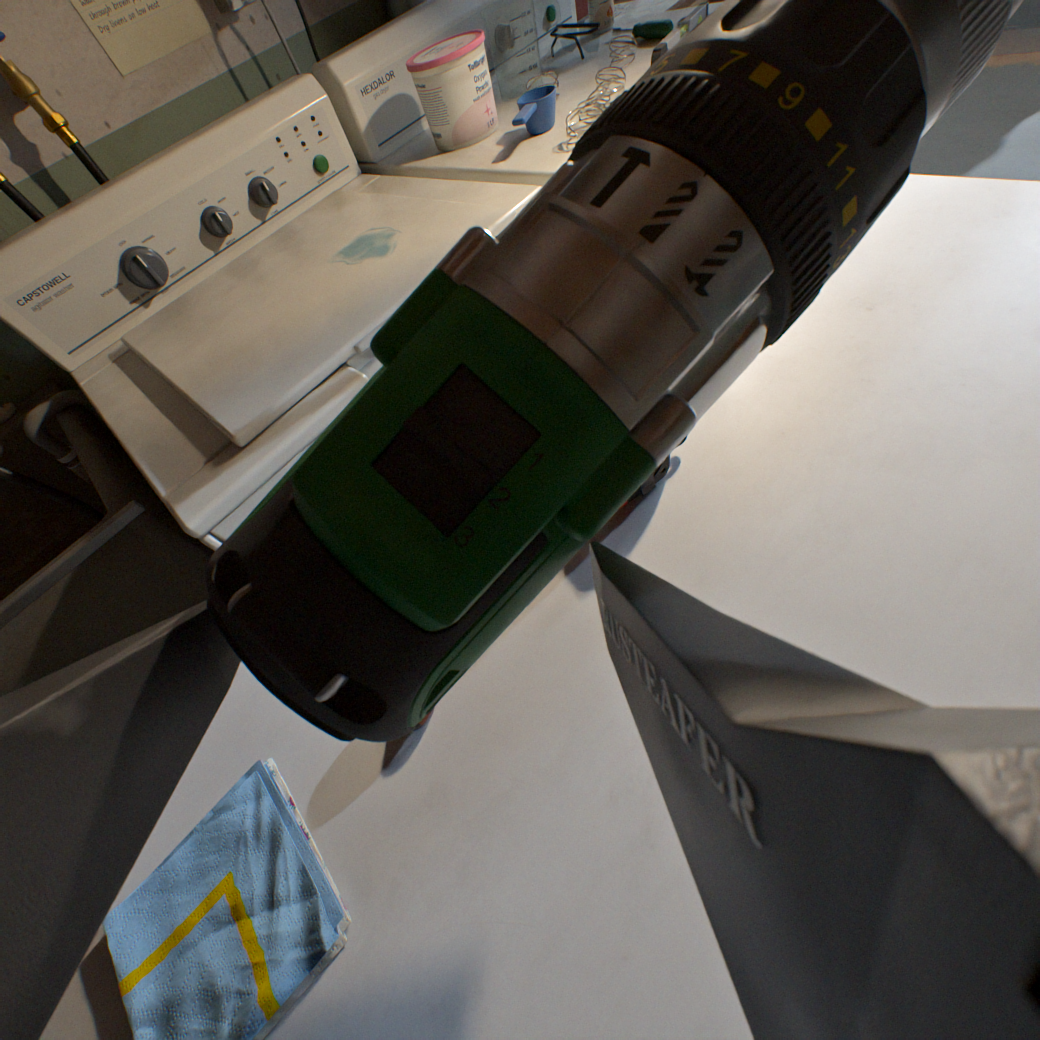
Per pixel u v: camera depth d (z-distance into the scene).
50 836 0.066
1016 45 2.254
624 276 0.069
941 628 0.316
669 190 0.071
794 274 0.078
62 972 0.066
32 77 0.784
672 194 0.071
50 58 0.789
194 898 0.337
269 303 0.685
